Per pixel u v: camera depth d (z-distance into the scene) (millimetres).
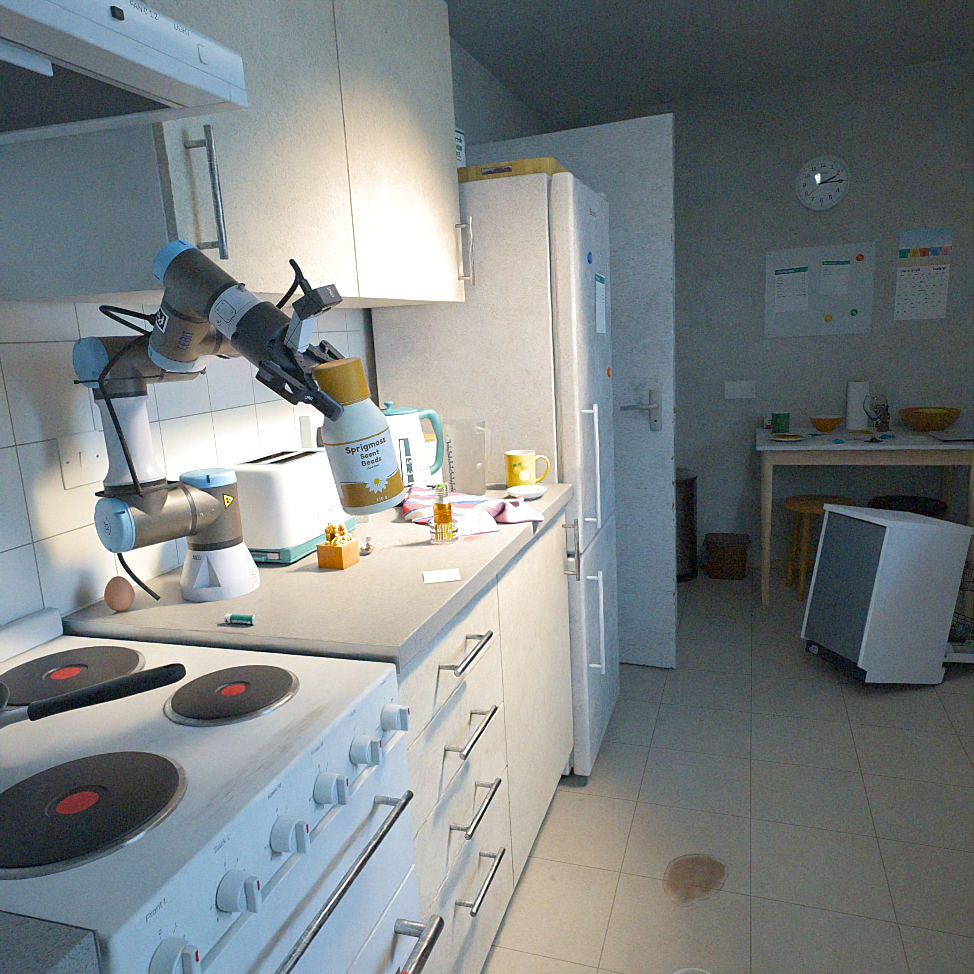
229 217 1148
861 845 2007
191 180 1072
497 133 3371
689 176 3927
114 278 1091
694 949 1706
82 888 658
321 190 1388
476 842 1452
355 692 979
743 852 1998
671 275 2741
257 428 1756
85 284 1109
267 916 776
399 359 2204
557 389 2091
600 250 2342
